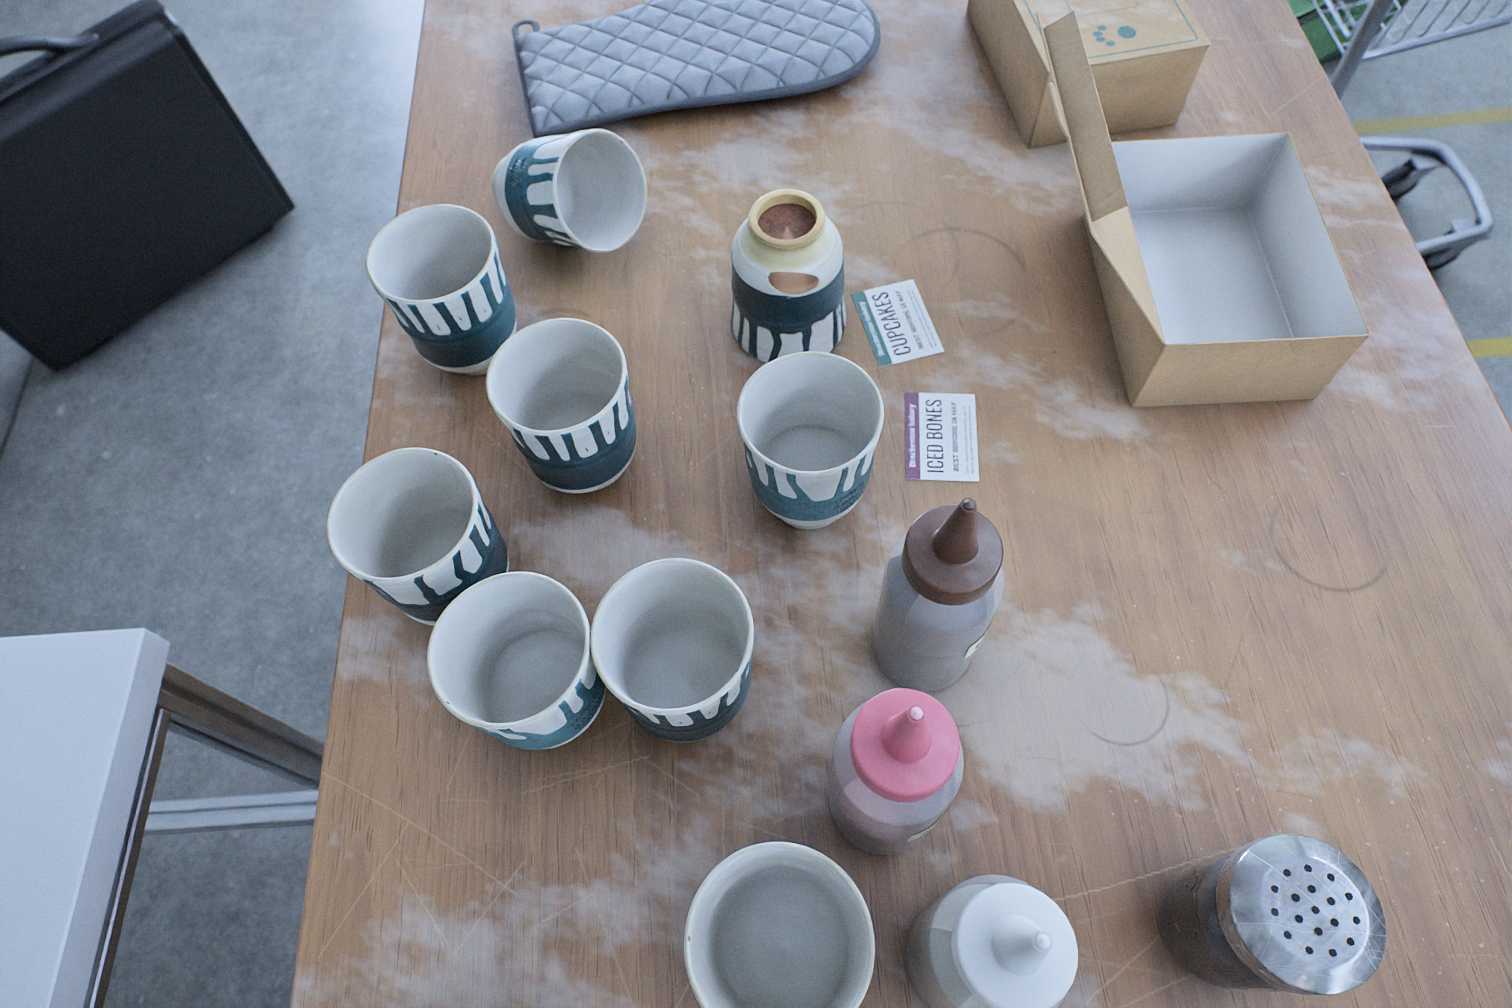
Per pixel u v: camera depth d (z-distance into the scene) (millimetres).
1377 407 611
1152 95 707
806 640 558
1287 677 534
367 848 516
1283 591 557
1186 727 524
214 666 1528
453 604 472
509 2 847
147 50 1571
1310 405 614
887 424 624
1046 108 699
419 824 521
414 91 799
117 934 678
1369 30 1149
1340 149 716
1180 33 682
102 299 1764
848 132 750
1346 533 572
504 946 490
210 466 1706
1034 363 640
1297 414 612
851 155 739
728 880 425
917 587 435
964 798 512
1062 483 597
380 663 565
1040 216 700
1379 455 595
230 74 2203
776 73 749
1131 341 612
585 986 480
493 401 527
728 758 529
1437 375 620
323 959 492
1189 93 751
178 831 1218
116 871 689
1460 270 1766
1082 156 500
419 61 816
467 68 809
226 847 1396
